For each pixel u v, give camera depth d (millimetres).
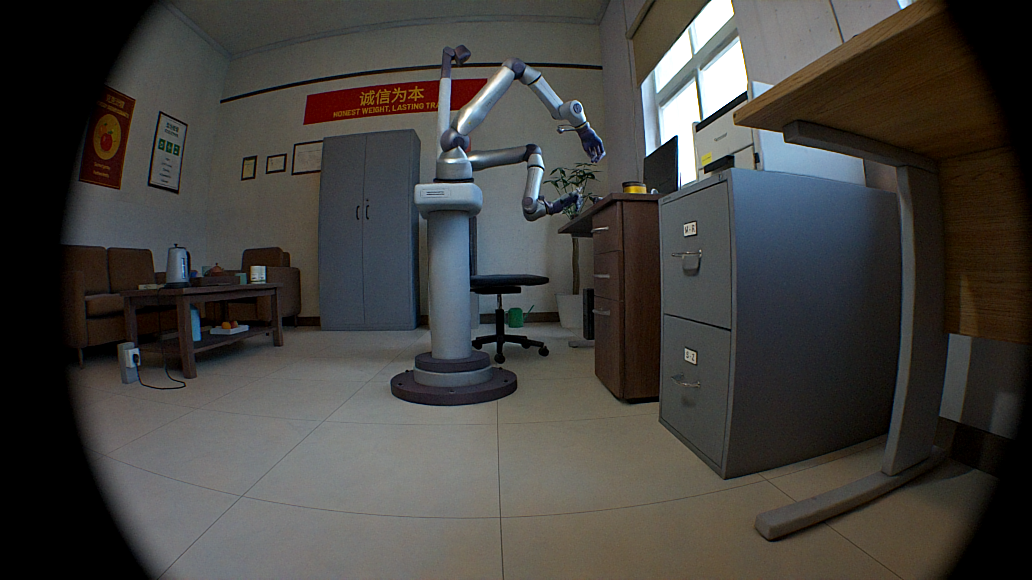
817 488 787
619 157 3953
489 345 3015
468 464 1079
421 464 1064
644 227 1551
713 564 601
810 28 1202
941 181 655
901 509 593
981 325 558
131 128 2319
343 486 892
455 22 4136
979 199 545
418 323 4116
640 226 1549
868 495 655
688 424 1141
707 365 1039
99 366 1571
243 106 3894
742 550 625
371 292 3766
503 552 685
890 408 979
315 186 4066
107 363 1678
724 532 696
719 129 1127
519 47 4245
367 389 1796
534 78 1629
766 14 1453
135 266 2417
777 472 908
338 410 1474
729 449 912
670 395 1281
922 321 664
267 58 3895
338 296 3731
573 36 4303
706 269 1041
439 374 1698
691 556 636
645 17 2858
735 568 577
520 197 4315
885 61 348
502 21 4201
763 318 908
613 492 914
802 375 928
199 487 723
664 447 1158
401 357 2559
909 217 661
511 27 4224
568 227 2510
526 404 1630
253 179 3966
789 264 911
